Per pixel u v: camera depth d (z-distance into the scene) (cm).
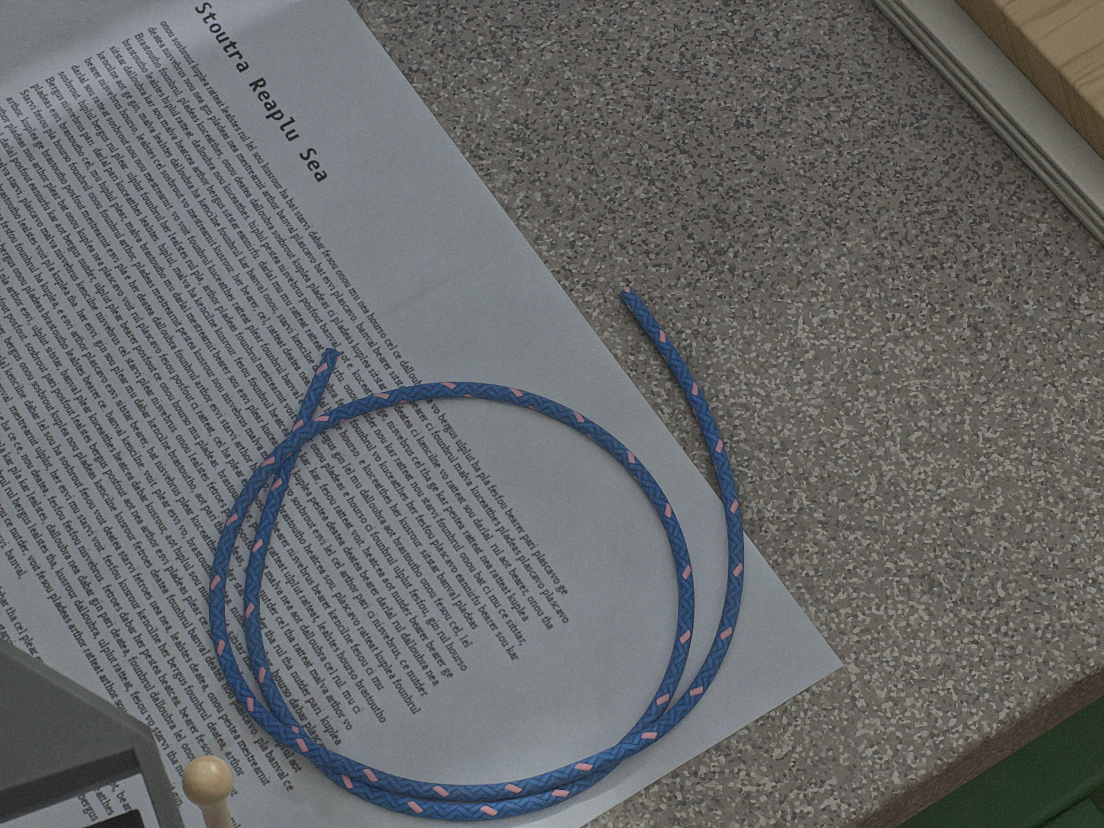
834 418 81.3
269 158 85.2
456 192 84.7
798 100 86.7
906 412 81.4
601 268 83.6
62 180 84.7
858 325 82.8
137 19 87.6
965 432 81.1
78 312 82.4
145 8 87.8
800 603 78.4
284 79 86.6
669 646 77.6
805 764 76.1
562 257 83.7
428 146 85.5
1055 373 82.1
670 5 88.3
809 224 84.5
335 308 82.7
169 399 81.1
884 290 83.4
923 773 76.1
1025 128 84.9
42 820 74.8
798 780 75.8
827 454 80.7
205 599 78.0
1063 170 84.3
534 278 83.3
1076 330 82.9
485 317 82.6
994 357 82.4
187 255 83.5
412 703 76.7
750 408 81.4
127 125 85.7
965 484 80.3
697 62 87.3
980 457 80.7
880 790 75.7
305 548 78.9
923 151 85.8
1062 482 80.4
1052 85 84.6
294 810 75.1
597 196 84.8
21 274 83.0
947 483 80.3
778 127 86.2
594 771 75.0
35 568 78.4
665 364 82.0
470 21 87.9
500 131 85.9
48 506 79.3
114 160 85.1
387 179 84.9
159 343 82.0
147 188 84.6
